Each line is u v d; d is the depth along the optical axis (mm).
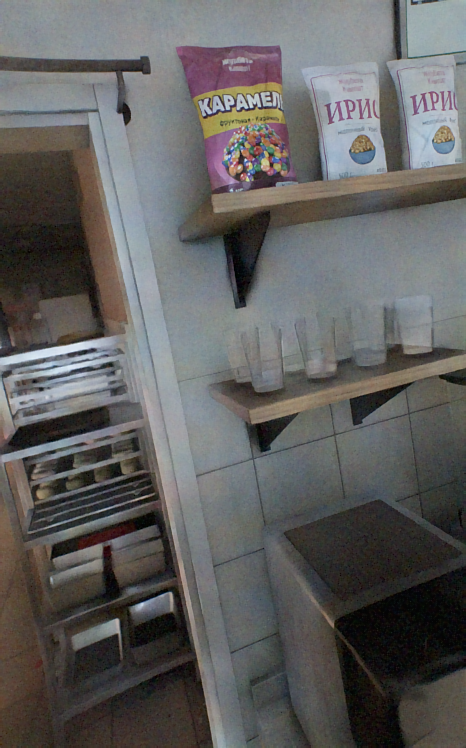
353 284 1018
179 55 738
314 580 747
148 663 2139
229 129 740
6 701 2379
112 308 3370
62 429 2010
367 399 986
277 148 758
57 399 2681
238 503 984
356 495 995
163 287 890
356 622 647
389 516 882
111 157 828
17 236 7915
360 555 780
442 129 855
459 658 574
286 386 794
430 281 1079
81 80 813
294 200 678
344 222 996
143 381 944
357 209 903
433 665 568
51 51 797
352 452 1060
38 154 4284
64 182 5275
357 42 965
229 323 938
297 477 1022
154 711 2120
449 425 1137
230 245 912
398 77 844
